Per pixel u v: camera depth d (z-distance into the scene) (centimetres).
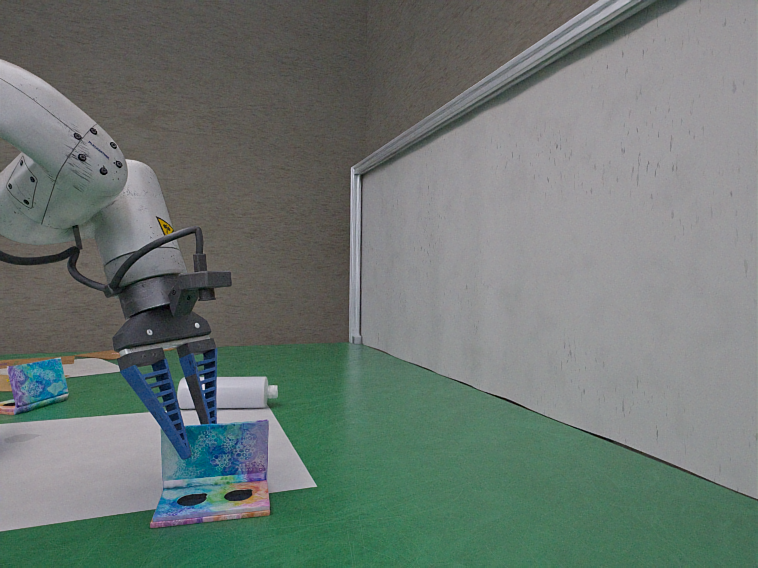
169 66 182.4
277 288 197.0
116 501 50.7
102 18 174.7
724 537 45.4
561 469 60.6
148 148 180.1
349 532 45.0
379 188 160.6
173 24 182.7
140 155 179.2
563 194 81.1
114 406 87.3
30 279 167.9
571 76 79.9
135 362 47.0
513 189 94.4
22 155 43.1
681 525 47.4
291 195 198.6
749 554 42.7
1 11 164.6
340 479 56.7
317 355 146.2
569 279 79.6
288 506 49.9
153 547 42.3
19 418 79.8
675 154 63.0
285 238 197.9
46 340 169.7
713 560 41.6
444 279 118.1
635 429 68.5
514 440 71.2
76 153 41.8
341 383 107.9
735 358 55.7
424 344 128.9
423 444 68.9
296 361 135.4
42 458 62.5
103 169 43.3
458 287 112.7
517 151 93.2
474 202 106.4
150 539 43.6
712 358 58.1
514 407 89.6
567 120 80.6
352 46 207.0
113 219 50.2
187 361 53.4
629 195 69.5
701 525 47.5
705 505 51.7
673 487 56.0
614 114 72.1
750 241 54.4
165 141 182.1
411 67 168.1
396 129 179.3
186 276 48.6
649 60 66.8
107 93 175.4
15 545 42.6
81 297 173.2
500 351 97.9
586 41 75.9
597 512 49.6
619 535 45.3
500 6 121.5
